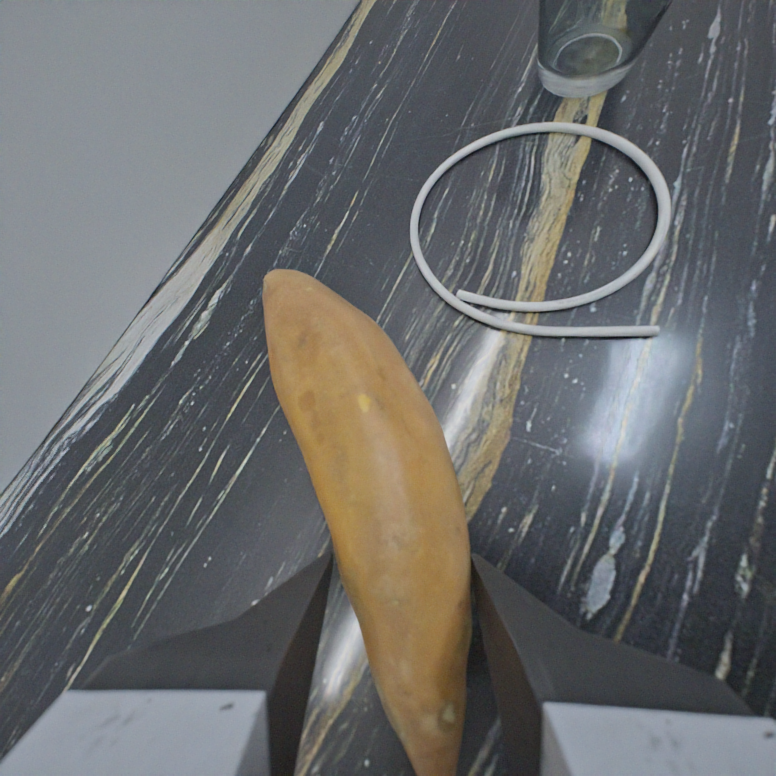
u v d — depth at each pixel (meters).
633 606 0.129
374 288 0.197
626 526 0.137
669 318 0.159
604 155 0.194
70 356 0.204
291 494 0.169
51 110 0.161
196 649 0.073
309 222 0.224
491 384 0.166
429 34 0.259
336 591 0.151
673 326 0.158
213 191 0.241
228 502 0.174
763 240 0.162
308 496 0.167
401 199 0.214
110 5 0.165
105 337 0.217
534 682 0.065
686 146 0.186
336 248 0.212
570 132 0.202
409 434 0.117
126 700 0.061
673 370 0.152
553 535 0.141
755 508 0.131
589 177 0.192
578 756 0.053
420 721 0.097
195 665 0.069
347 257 0.208
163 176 0.210
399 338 0.184
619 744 0.055
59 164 0.169
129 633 0.163
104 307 0.209
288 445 0.177
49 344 0.193
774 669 0.117
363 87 0.256
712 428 0.142
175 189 0.218
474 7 0.258
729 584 0.126
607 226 0.180
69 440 0.207
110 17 0.166
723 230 0.167
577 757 0.053
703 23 0.209
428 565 0.101
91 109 0.172
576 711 0.059
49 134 0.163
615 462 0.145
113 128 0.181
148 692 0.063
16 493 0.202
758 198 0.169
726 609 0.124
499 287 0.182
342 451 0.117
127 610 0.167
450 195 0.207
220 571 0.164
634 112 0.199
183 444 0.190
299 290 0.146
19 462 0.204
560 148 0.202
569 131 0.202
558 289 0.175
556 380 0.161
